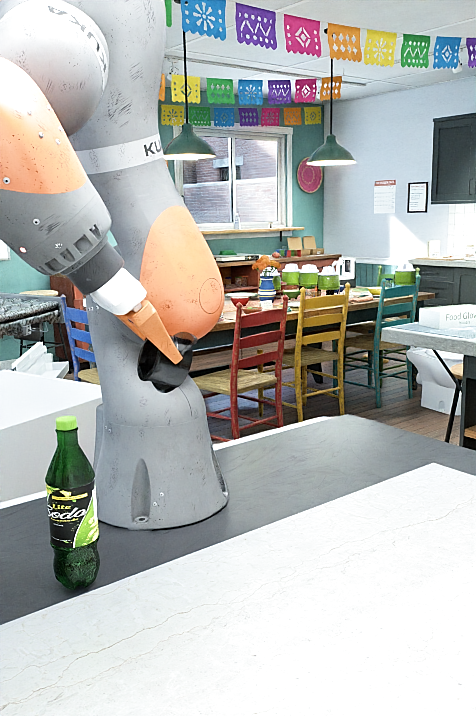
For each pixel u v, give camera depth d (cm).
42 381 232.7
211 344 402.5
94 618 84.0
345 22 464.7
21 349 598.5
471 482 123.4
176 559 98.0
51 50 73.6
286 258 750.1
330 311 452.2
